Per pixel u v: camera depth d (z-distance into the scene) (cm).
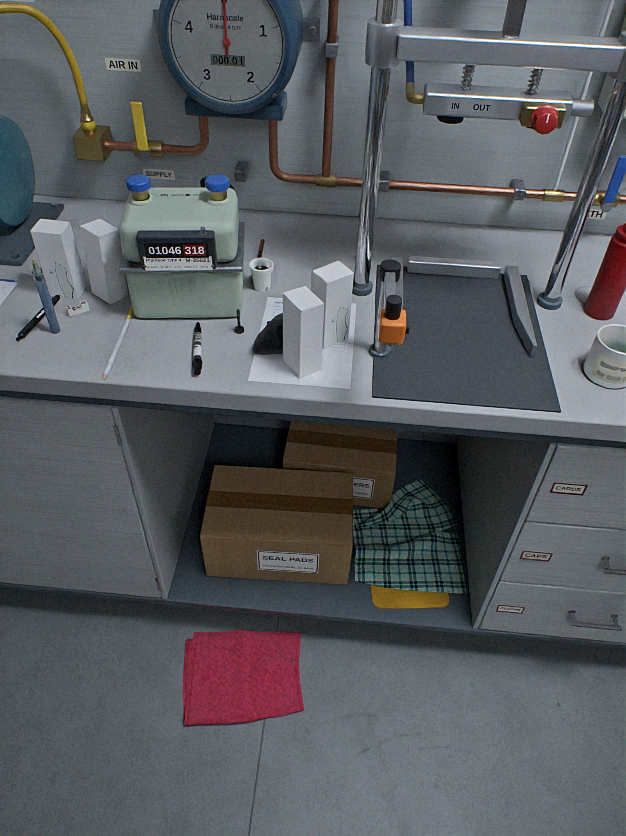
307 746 152.6
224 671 163.6
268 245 137.6
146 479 135.9
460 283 128.7
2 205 128.2
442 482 190.2
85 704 158.1
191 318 119.2
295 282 128.2
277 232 141.5
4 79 132.9
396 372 109.5
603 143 102.3
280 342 108.9
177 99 132.6
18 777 146.5
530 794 146.7
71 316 118.8
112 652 167.4
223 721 154.4
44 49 128.2
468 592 165.2
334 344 114.8
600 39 94.2
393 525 178.2
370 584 165.5
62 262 117.0
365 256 120.2
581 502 121.4
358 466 172.7
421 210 144.5
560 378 110.1
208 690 160.3
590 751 153.4
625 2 114.0
